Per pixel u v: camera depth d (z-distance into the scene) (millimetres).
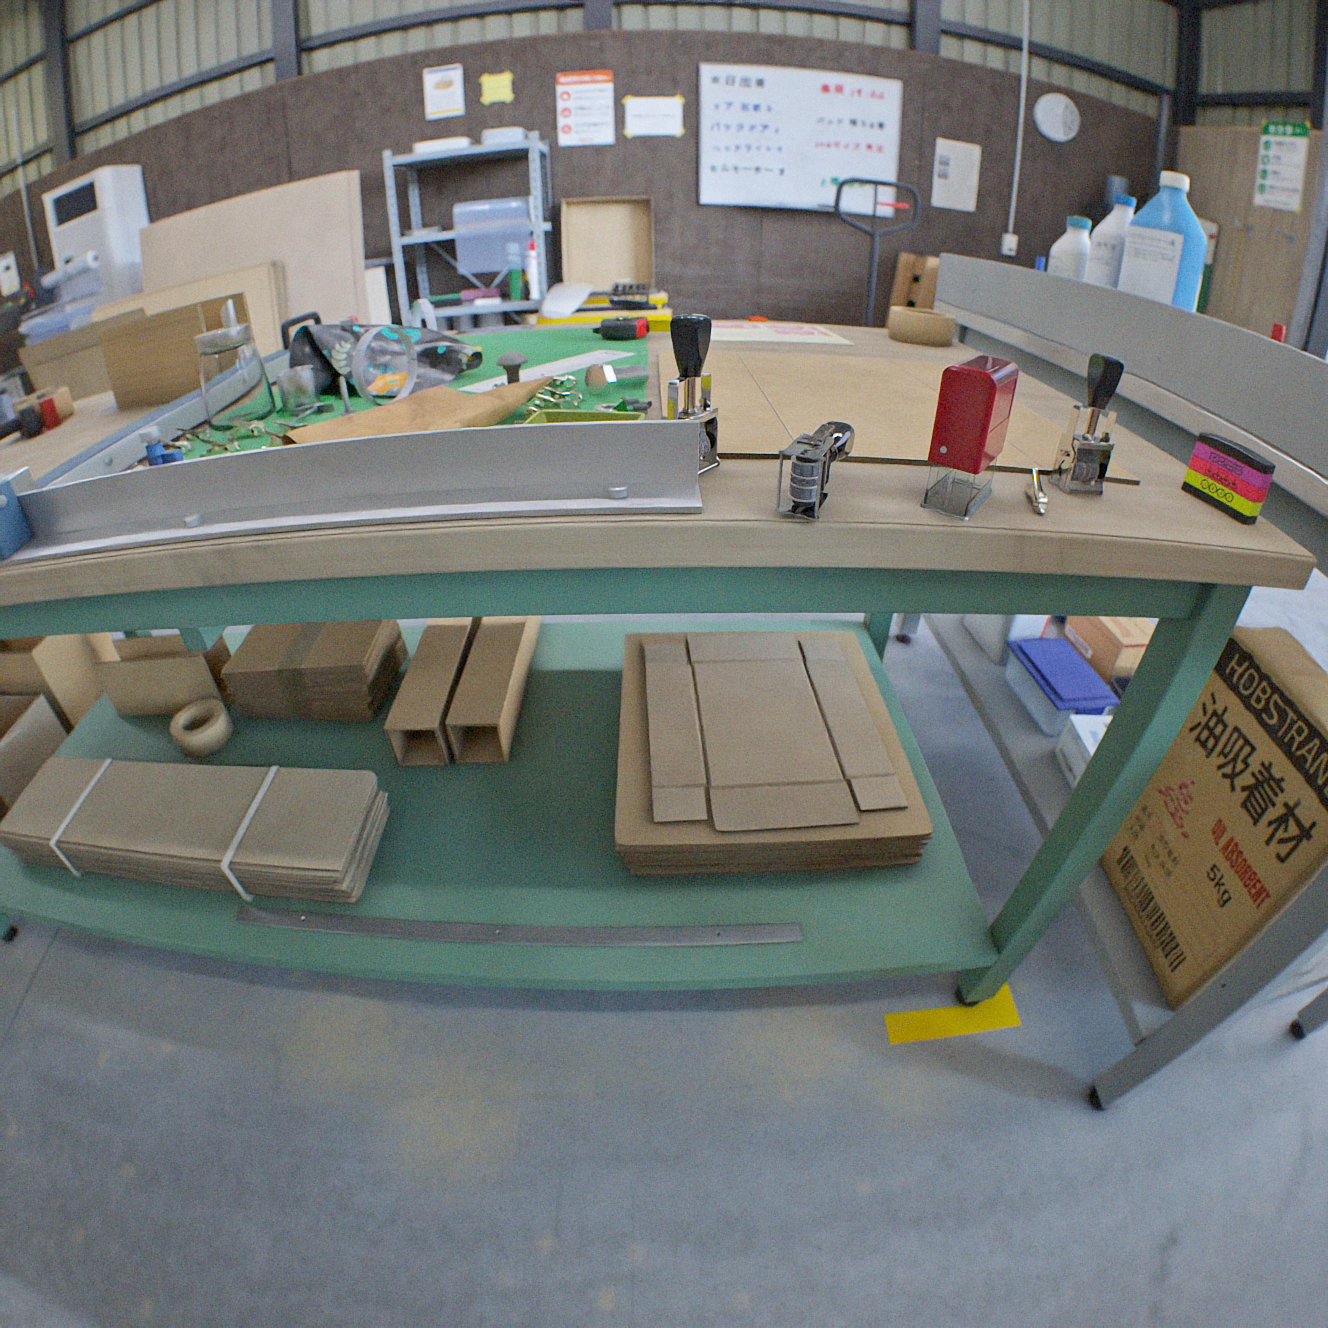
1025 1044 834
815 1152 743
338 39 2496
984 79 2596
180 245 2542
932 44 2511
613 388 641
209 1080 778
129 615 458
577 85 2742
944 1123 756
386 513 386
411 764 1079
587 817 997
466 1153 742
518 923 847
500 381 683
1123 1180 640
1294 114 1750
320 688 1132
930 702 1479
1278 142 1867
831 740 1011
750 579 450
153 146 2634
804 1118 782
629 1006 928
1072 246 804
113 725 1156
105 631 467
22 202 2620
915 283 3277
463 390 660
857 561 393
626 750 1003
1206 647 469
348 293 2761
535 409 520
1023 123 2732
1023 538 380
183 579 392
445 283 3418
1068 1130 717
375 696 1188
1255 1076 706
